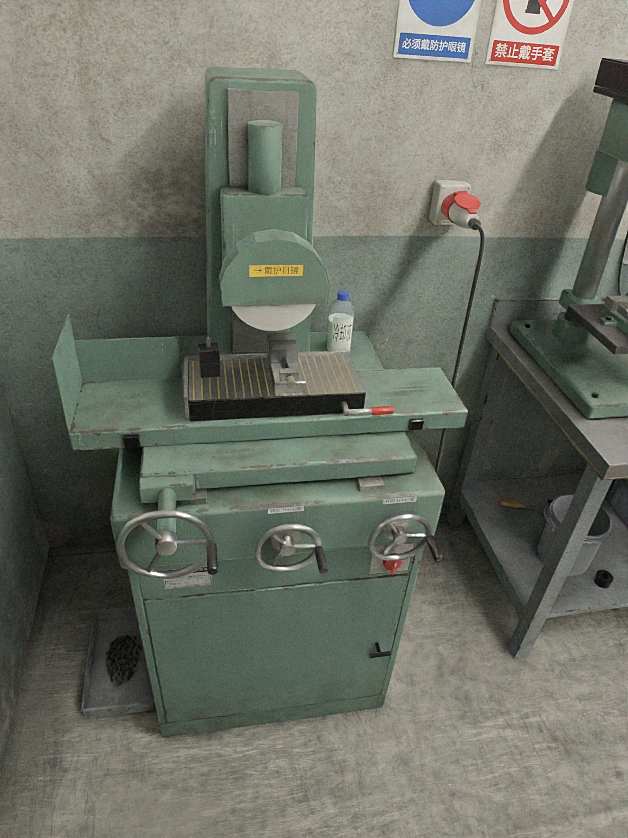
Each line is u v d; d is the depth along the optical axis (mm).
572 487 2292
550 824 1502
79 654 1816
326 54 1381
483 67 1456
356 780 1570
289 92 1161
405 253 1718
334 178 1557
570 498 1962
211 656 1432
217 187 1259
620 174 1479
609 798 1559
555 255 1806
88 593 2000
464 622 2000
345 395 1188
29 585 1888
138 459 1228
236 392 1164
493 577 2165
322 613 1405
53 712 1663
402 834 1469
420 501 1208
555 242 1779
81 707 1632
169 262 1612
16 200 1449
